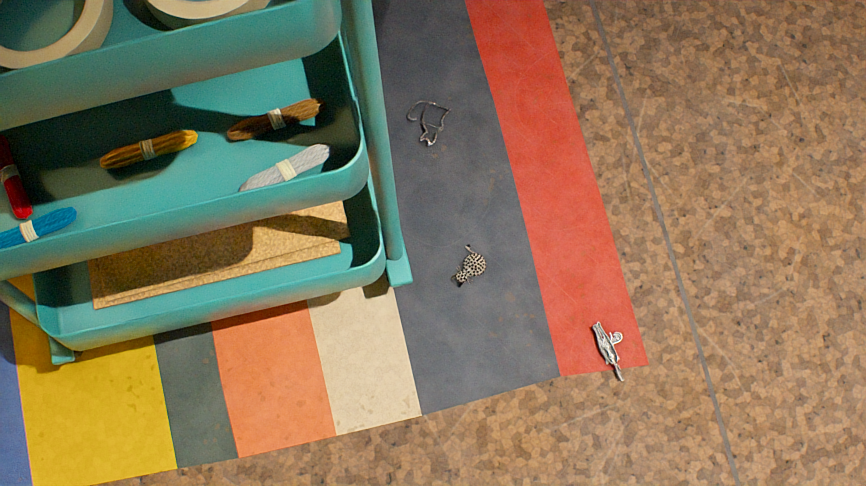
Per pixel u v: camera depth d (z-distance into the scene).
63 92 0.726
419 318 1.418
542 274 1.433
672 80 1.512
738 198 1.460
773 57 1.521
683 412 1.377
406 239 1.449
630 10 1.545
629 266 1.435
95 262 1.318
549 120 1.496
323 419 1.382
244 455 1.369
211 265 1.311
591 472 1.357
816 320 1.409
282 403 1.388
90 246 0.992
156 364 1.405
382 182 1.113
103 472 1.364
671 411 1.378
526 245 1.445
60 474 1.364
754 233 1.445
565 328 1.411
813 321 1.409
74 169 1.052
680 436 1.368
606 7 1.547
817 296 1.418
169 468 1.365
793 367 1.391
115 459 1.369
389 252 1.333
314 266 1.318
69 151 1.058
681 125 1.492
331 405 1.387
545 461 1.363
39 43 0.774
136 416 1.385
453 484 1.356
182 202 1.040
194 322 1.286
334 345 1.409
